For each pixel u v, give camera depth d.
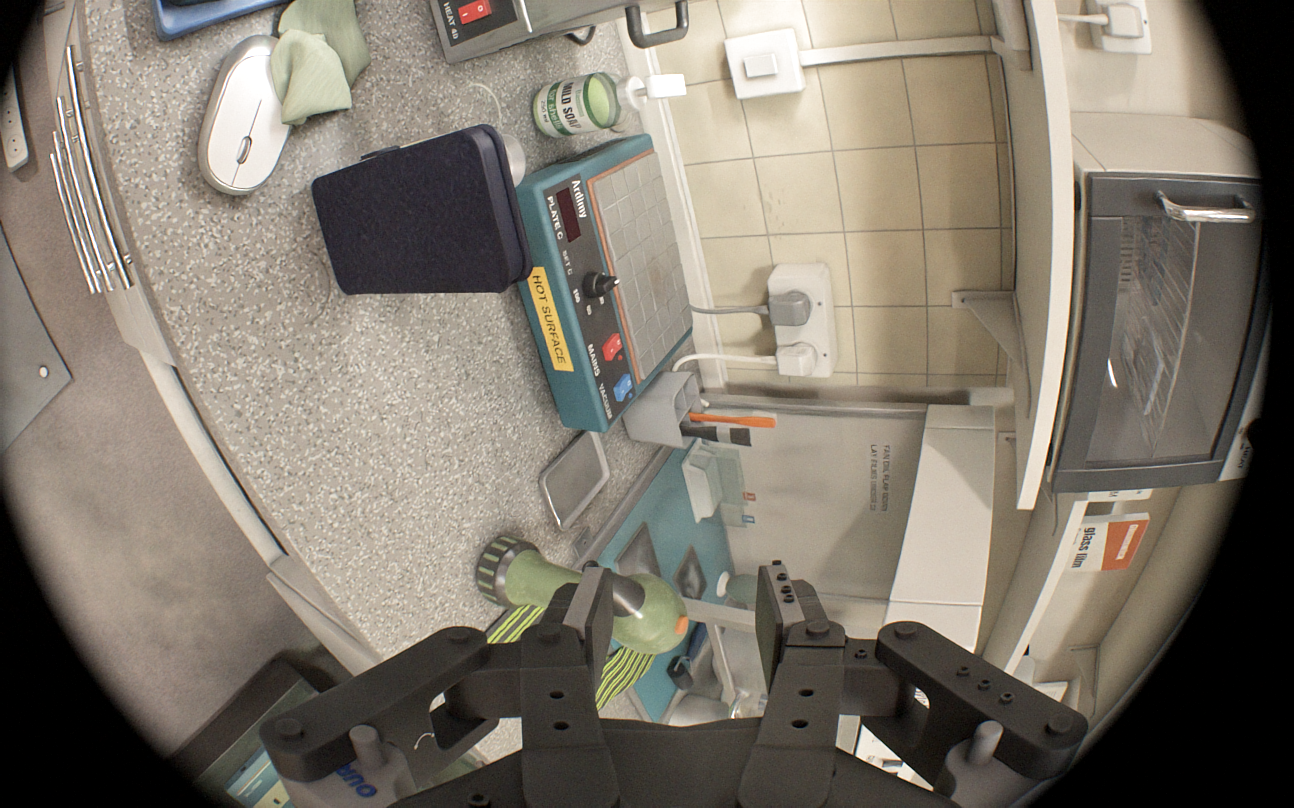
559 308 0.517
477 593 0.486
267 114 0.304
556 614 0.129
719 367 0.861
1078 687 0.750
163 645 0.764
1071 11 0.430
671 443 0.671
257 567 1.024
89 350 0.742
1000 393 0.670
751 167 0.711
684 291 0.676
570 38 0.613
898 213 0.642
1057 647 0.771
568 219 0.510
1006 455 0.699
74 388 0.704
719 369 0.861
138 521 0.792
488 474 0.509
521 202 0.489
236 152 0.293
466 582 0.476
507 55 0.530
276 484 0.333
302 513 0.348
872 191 0.647
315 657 1.105
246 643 0.952
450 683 0.093
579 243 0.524
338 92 0.335
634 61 0.705
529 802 0.051
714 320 0.838
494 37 0.416
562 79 0.602
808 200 0.694
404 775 0.067
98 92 0.219
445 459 0.467
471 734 0.095
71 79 0.255
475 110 0.498
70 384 0.697
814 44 0.602
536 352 0.569
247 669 0.933
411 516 0.432
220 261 0.306
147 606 0.760
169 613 0.803
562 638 0.109
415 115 0.442
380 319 0.418
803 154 0.671
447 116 0.471
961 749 0.062
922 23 0.528
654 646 0.402
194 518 0.911
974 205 0.588
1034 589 0.554
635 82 0.523
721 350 0.856
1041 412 0.393
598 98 0.558
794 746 0.062
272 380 0.338
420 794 0.057
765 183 0.712
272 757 0.057
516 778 0.063
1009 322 0.563
